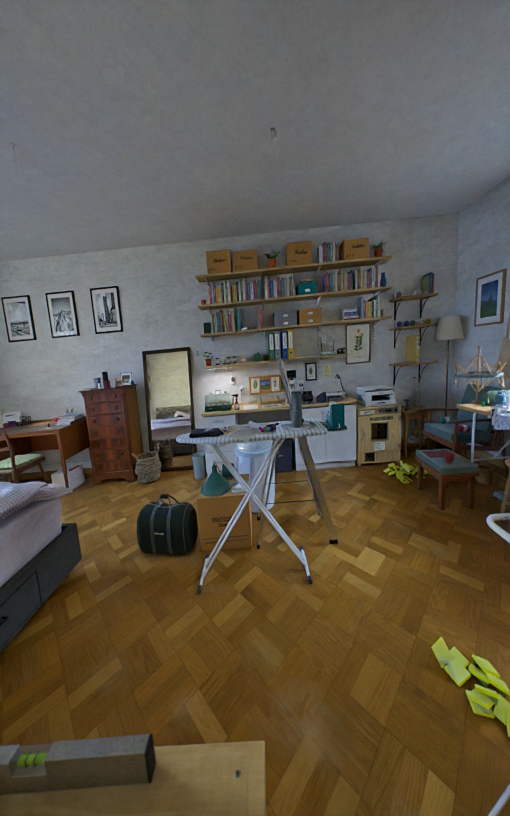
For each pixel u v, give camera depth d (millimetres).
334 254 3587
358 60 1614
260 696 1285
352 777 1018
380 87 1796
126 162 2243
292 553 2181
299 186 2788
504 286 3083
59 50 1425
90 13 1289
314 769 1046
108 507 3185
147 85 1644
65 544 2068
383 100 1894
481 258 3392
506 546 2048
